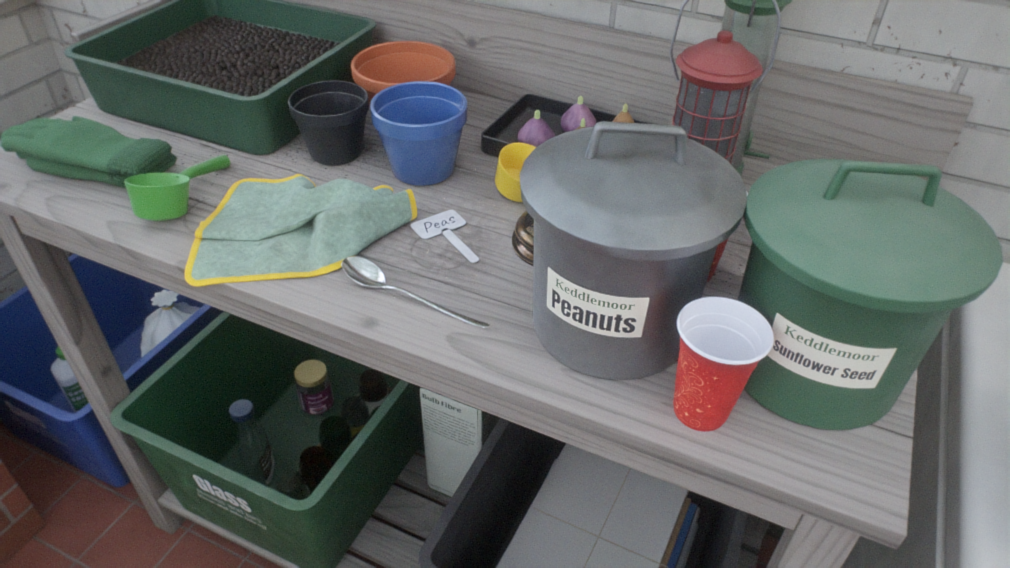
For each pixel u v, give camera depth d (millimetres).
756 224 617
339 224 858
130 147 953
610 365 707
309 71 1041
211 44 1184
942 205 613
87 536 1544
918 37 903
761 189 650
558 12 1085
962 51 891
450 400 1288
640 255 595
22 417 1582
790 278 606
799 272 578
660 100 1056
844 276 562
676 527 1325
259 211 922
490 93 1173
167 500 1473
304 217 894
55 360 1798
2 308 1648
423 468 1541
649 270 624
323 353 1753
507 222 922
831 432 681
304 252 863
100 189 960
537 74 1117
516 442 1338
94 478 1651
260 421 1619
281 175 994
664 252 593
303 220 871
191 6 1239
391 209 882
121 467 1597
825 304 592
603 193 619
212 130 1030
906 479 644
